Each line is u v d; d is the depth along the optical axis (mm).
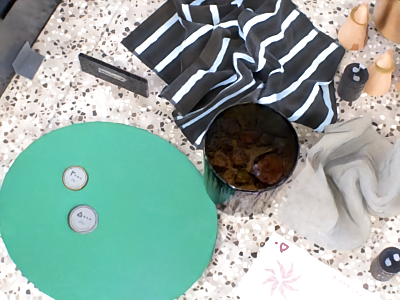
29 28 805
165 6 855
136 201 774
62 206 770
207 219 761
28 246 751
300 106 797
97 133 791
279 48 826
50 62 828
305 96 804
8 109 808
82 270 748
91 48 836
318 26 853
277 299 743
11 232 750
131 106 813
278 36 819
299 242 767
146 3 857
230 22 823
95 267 749
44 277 737
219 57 816
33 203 770
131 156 791
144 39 839
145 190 778
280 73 792
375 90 815
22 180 772
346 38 832
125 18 850
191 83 791
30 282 745
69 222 762
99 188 778
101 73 808
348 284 751
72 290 736
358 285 751
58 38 839
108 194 776
